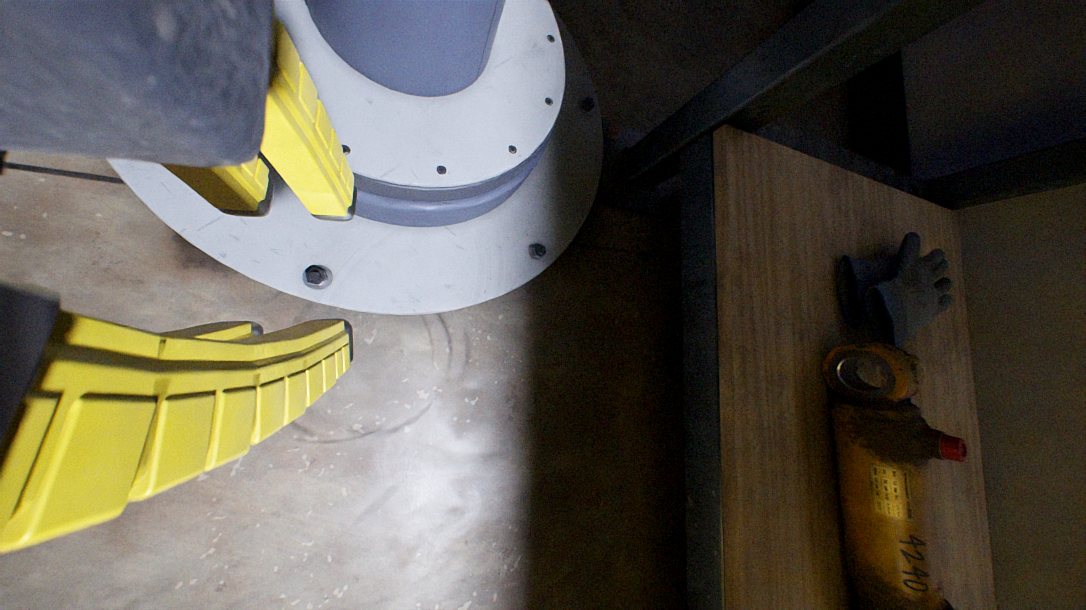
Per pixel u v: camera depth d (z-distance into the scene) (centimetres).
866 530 34.2
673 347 54.0
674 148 42.1
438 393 39.0
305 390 8.4
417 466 37.4
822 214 41.7
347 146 24.5
